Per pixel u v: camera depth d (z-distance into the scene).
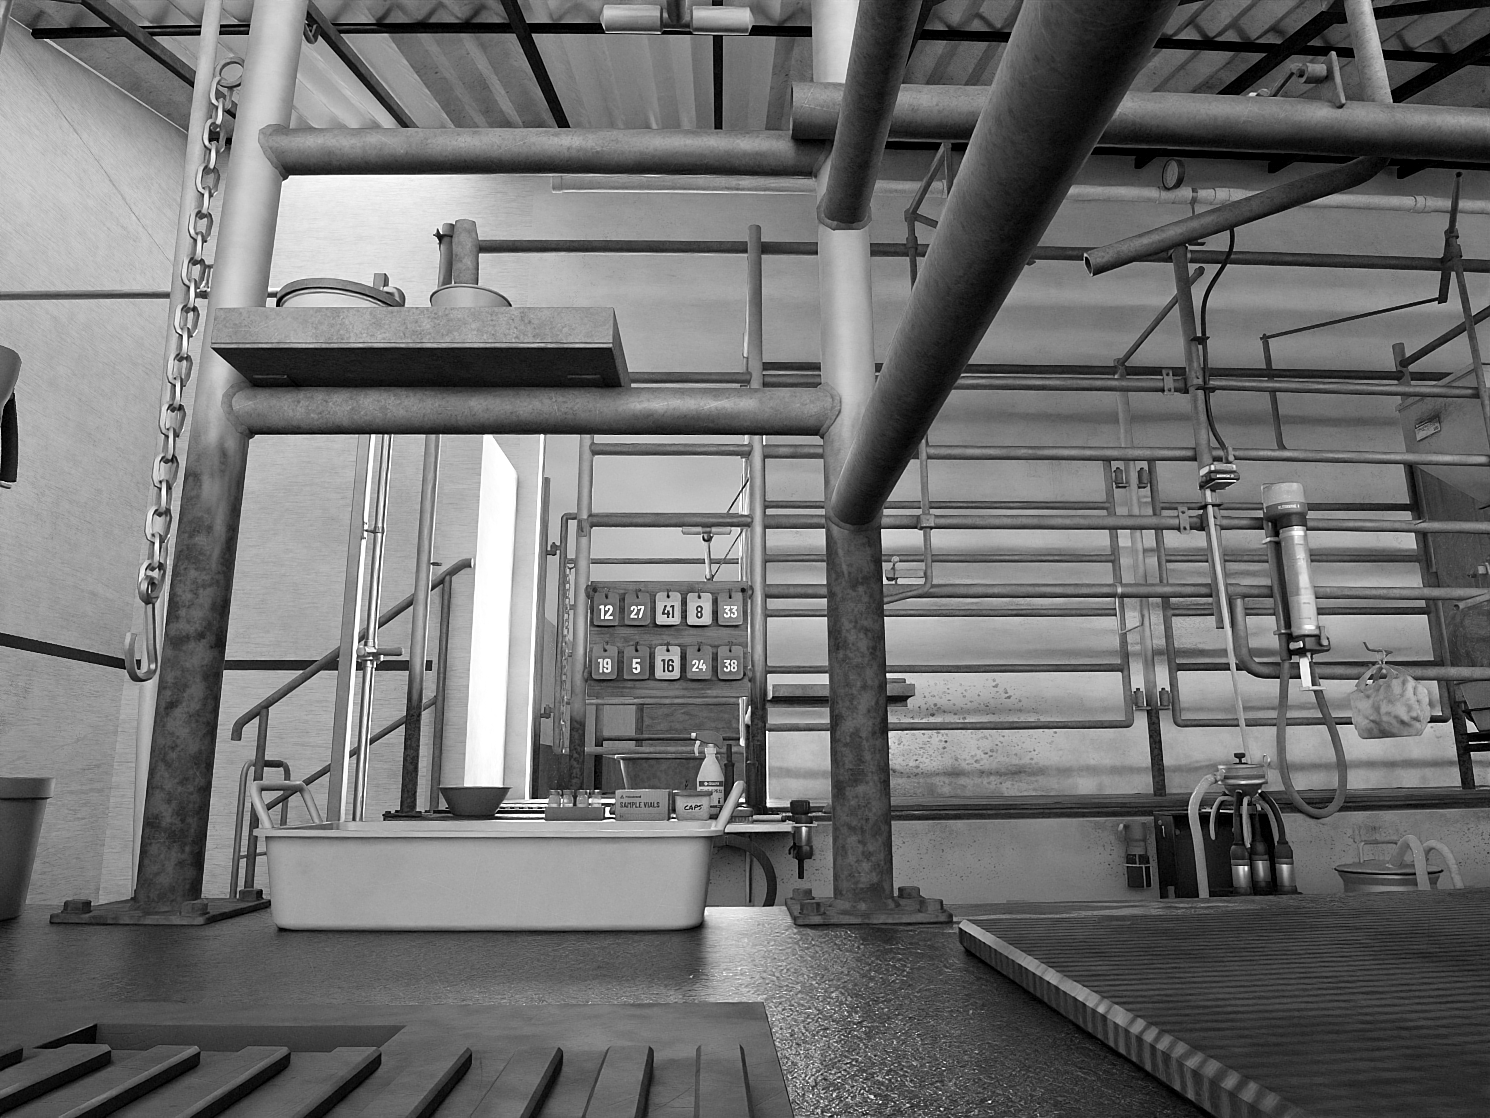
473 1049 0.337
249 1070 0.289
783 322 4.966
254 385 0.847
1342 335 5.062
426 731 4.455
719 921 0.730
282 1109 0.254
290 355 0.789
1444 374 4.207
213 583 0.795
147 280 4.628
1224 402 4.951
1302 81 0.884
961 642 4.629
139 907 0.727
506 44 4.121
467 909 0.679
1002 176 0.345
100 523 4.283
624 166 0.903
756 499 3.126
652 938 0.653
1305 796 3.335
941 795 4.468
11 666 3.714
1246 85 4.105
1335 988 0.385
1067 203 5.178
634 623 2.985
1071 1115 0.300
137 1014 0.378
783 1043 0.390
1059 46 0.283
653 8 0.983
